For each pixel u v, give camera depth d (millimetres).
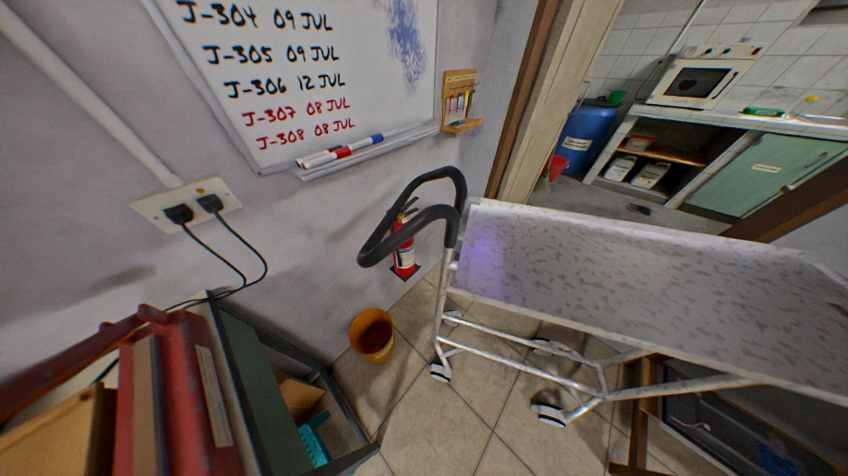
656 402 819
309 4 341
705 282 382
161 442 218
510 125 860
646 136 2050
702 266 411
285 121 395
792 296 359
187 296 424
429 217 334
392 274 1080
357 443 839
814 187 510
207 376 289
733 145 1622
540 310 344
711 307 345
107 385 309
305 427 726
